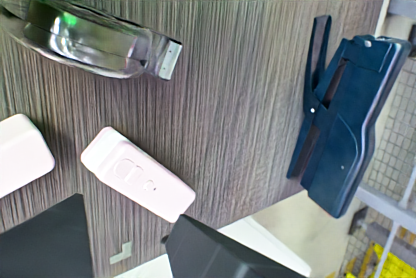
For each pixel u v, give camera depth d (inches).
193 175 15.61
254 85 15.53
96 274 14.74
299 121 18.26
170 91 13.28
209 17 12.97
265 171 18.31
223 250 3.47
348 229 92.41
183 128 14.29
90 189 13.01
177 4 12.09
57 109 11.23
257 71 15.31
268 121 16.95
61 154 11.88
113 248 14.70
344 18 17.09
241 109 15.66
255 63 15.07
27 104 10.68
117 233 14.51
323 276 95.19
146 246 15.70
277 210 70.72
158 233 15.80
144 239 15.47
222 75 14.34
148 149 13.75
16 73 10.19
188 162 15.15
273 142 17.76
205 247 3.70
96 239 14.04
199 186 16.08
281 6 14.64
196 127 14.64
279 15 14.77
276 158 18.40
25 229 2.52
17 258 2.10
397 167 94.27
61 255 2.32
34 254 2.22
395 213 71.90
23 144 9.91
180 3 12.13
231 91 14.93
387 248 76.04
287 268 3.37
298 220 76.70
